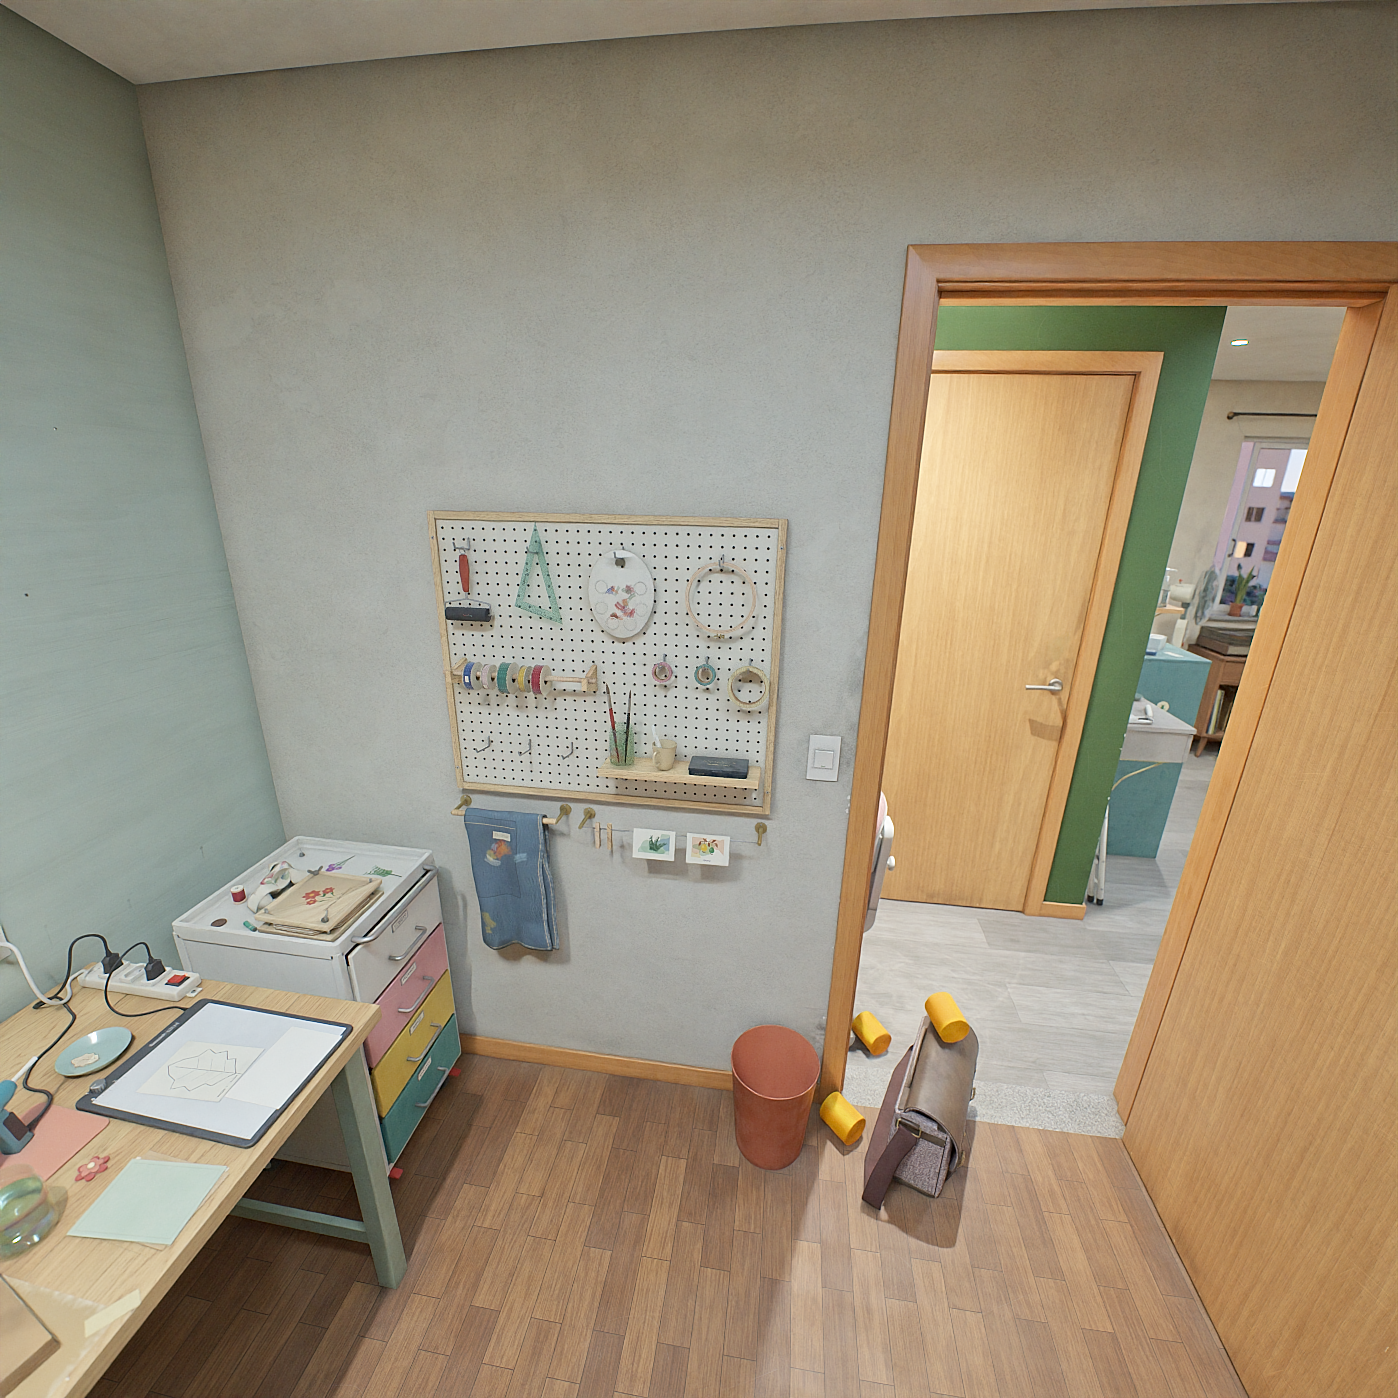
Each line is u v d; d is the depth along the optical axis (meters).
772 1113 1.569
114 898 1.352
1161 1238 1.508
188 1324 1.308
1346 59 1.004
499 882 1.663
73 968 1.275
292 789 1.776
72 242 1.184
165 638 1.433
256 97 1.247
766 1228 1.525
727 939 1.725
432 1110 1.801
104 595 1.295
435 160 1.240
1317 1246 1.102
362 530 1.505
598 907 1.752
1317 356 3.286
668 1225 1.527
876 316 1.220
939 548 2.310
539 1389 1.232
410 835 1.767
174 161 1.305
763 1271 1.438
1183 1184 1.473
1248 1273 1.253
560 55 1.157
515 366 1.341
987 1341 1.317
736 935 1.717
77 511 1.232
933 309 1.203
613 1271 1.432
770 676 1.446
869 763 1.493
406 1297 1.372
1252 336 2.954
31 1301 0.743
